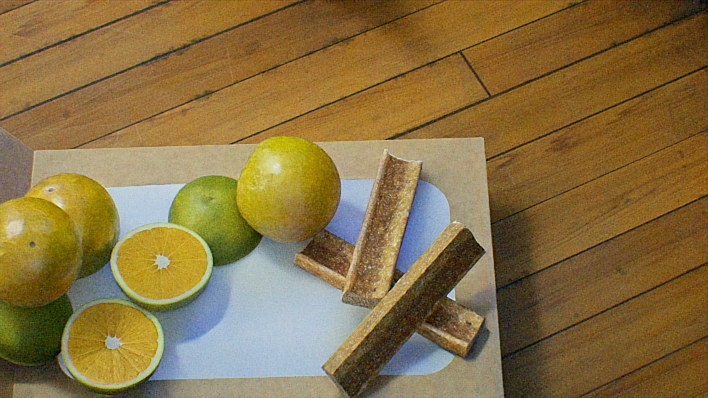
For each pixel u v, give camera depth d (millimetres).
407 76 1584
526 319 1442
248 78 1587
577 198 1508
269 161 1327
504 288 1459
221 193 1372
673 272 1465
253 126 1557
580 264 1471
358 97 1572
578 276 1464
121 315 1318
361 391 1301
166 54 1604
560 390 1405
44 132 1557
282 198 1319
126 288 1318
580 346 1427
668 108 1559
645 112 1557
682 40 1602
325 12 1628
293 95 1575
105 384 1284
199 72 1591
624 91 1571
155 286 1321
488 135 1546
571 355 1423
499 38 1607
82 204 1325
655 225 1491
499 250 1480
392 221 1370
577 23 1615
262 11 1630
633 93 1569
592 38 1605
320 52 1602
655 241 1482
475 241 1328
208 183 1379
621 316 1442
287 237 1339
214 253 1363
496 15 1622
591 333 1434
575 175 1521
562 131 1547
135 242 1346
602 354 1423
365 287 1322
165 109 1569
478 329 1328
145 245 1345
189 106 1570
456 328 1330
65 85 1586
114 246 1351
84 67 1597
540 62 1591
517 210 1502
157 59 1601
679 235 1485
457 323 1332
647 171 1522
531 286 1460
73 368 1290
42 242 1251
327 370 1287
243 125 1557
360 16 1624
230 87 1581
